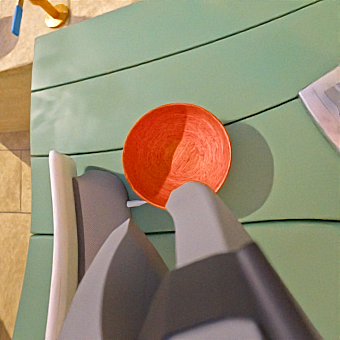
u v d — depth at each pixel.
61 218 0.166
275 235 0.180
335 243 0.169
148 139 0.265
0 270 0.954
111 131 0.310
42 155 0.323
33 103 0.382
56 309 0.135
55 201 0.173
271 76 0.268
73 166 0.258
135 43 0.375
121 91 0.339
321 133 0.207
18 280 0.907
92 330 0.056
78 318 0.063
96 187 0.228
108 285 0.066
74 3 0.619
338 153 0.190
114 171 0.275
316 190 0.185
